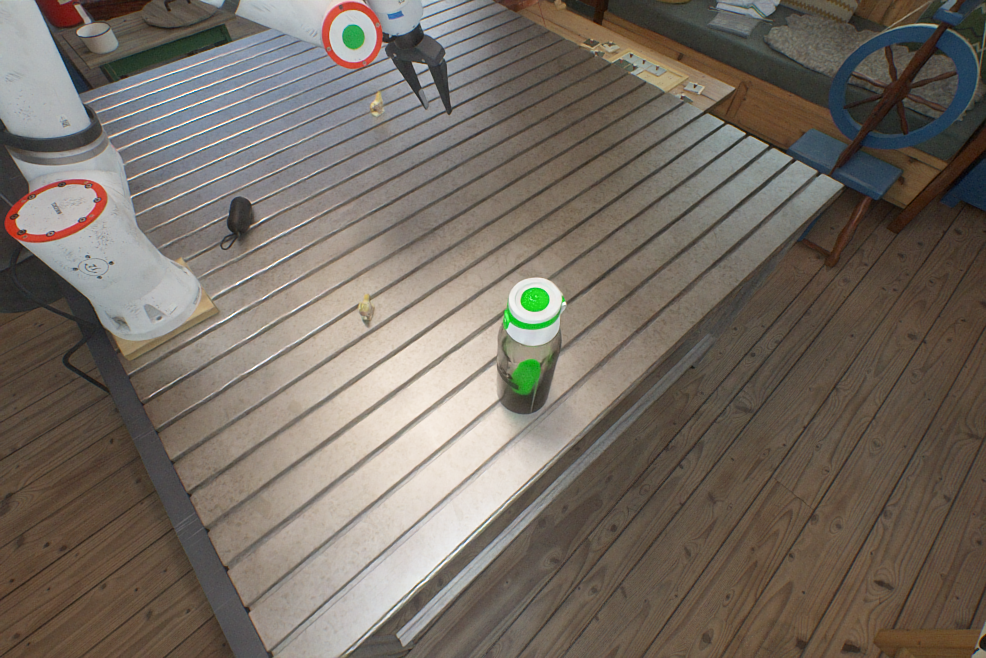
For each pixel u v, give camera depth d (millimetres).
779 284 1877
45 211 605
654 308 811
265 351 756
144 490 1413
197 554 595
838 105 1740
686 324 793
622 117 1130
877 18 2222
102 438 1500
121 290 676
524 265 863
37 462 1456
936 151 1792
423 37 784
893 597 1277
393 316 803
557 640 1216
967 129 1746
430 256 872
